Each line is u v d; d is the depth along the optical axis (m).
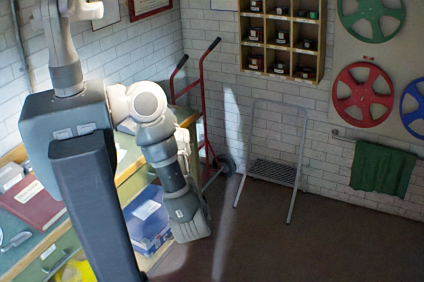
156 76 2.360
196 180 2.057
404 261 1.939
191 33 2.457
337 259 2.049
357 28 1.837
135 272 0.867
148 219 1.957
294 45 1.992
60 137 0.713
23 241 1.111
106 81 1.966
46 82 1.599
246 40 2.118
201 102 2.723
